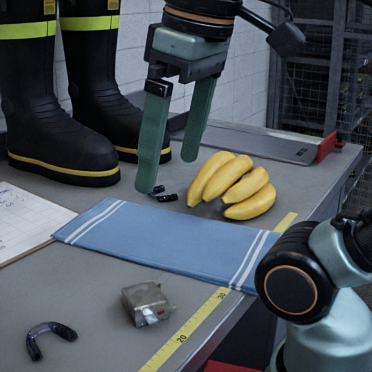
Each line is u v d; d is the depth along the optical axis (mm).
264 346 981
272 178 986
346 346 379
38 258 691
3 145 1089
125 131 1054
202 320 560
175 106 1753
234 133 1266
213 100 2002
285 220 805
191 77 379
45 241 732
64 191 926
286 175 1002
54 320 557
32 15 873
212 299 600
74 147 925
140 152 406
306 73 3062
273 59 2438
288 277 383
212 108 2009
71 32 1049
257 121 2478
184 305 589
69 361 492
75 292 613
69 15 1031
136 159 1062
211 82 452
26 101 953
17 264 674
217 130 1293
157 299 554
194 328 546
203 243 730
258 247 716
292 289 384
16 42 894
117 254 698
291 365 417
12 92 954
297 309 389
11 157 1043
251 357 1014
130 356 502
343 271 359
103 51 1063
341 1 2067
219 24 368
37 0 865
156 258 688
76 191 926
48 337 528
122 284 632
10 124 1003
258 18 364
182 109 1800
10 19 872
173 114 1491
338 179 987
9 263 672
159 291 569
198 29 364
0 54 925
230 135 1249
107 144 941
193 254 700
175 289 621
